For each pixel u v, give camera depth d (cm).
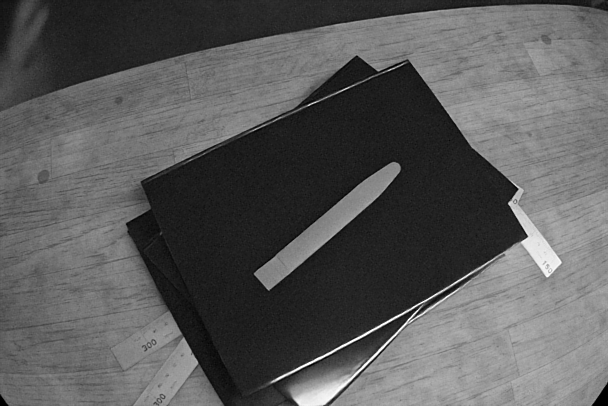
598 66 43.6
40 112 41.4
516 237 33.1
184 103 41.4
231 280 32.2
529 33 44.6
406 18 44.7
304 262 32.6
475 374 33.4
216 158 35.3
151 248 33.9
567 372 32.9
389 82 37.5
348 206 33.7
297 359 30.4
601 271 35.9
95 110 41.3
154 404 32.5
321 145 35.6
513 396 32.6
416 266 32.5
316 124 36.2
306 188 34.5
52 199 38.3
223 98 41.5
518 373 33.2
